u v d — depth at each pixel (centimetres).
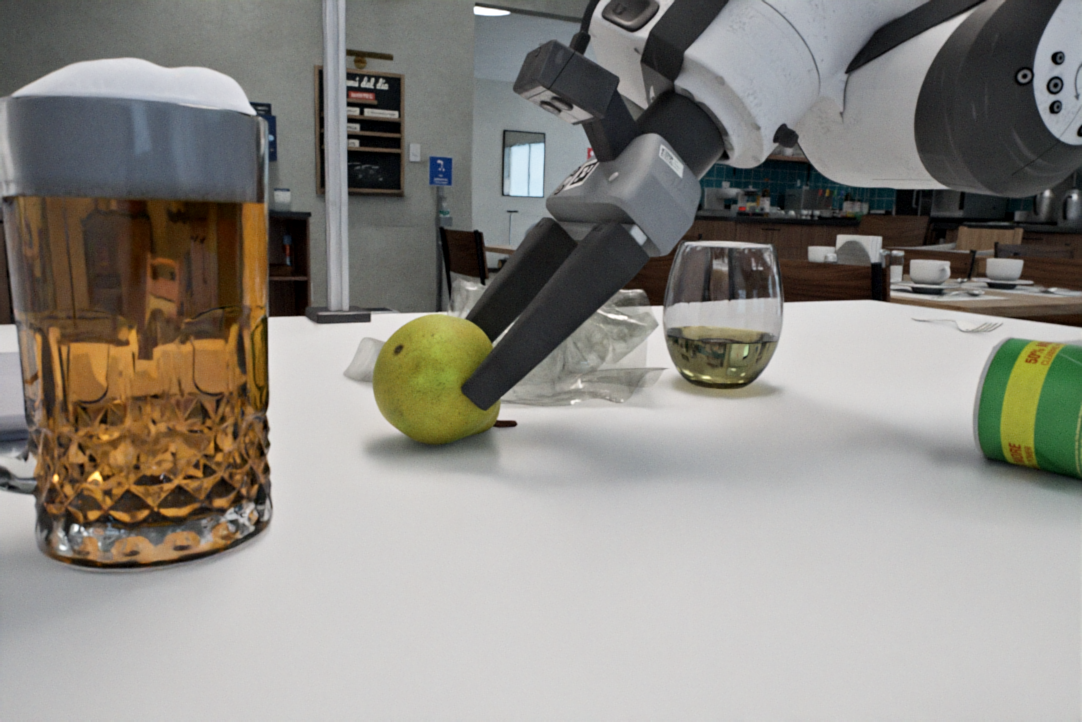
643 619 26.5
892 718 21.6
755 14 43.1
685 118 44.5
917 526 35.3
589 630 25.7
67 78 25.9
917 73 43.0
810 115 50.8
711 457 44.5
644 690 22.5
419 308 596.3
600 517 35.2
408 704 21.6
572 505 36.6
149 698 21.5
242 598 27.1
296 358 69.5
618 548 32.0
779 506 37.2
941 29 42.7
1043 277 247.9
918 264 197.0
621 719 21.2
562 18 617.0
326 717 20.9
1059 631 26.5
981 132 40.4
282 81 528.0
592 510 36.0
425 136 576.2
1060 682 23.5
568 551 31.6
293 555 30.5
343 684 22.4
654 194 40.7
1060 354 41.8
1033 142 39.9
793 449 46.5
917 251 288.7
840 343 87.2
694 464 43.2
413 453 43.6
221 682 22.3
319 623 25.6
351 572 29.2
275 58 523.7
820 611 27.4
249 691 21.9
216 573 28.8
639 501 37.3
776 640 25.4
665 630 25.8
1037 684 23.4
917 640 25.7
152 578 28.3
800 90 44.4
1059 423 40.5
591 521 34.7
